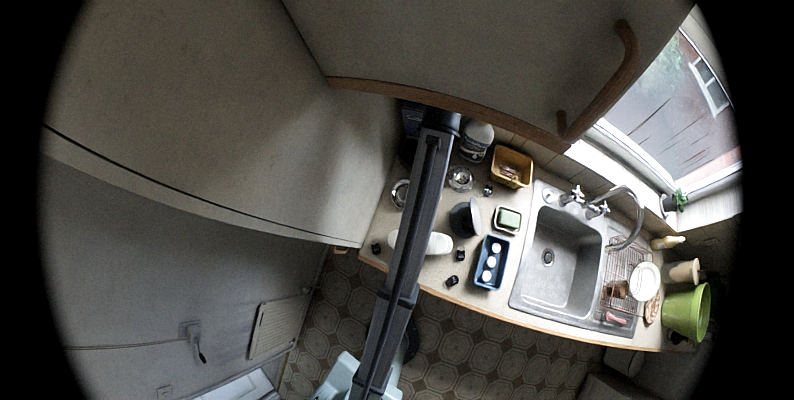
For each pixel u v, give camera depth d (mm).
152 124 81
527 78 139
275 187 267
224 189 182
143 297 287
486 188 684
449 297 623
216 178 168
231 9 107
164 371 302
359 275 1598
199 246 556
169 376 319
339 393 612
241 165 198
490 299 587
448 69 182
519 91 158
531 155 636
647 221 384
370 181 630
